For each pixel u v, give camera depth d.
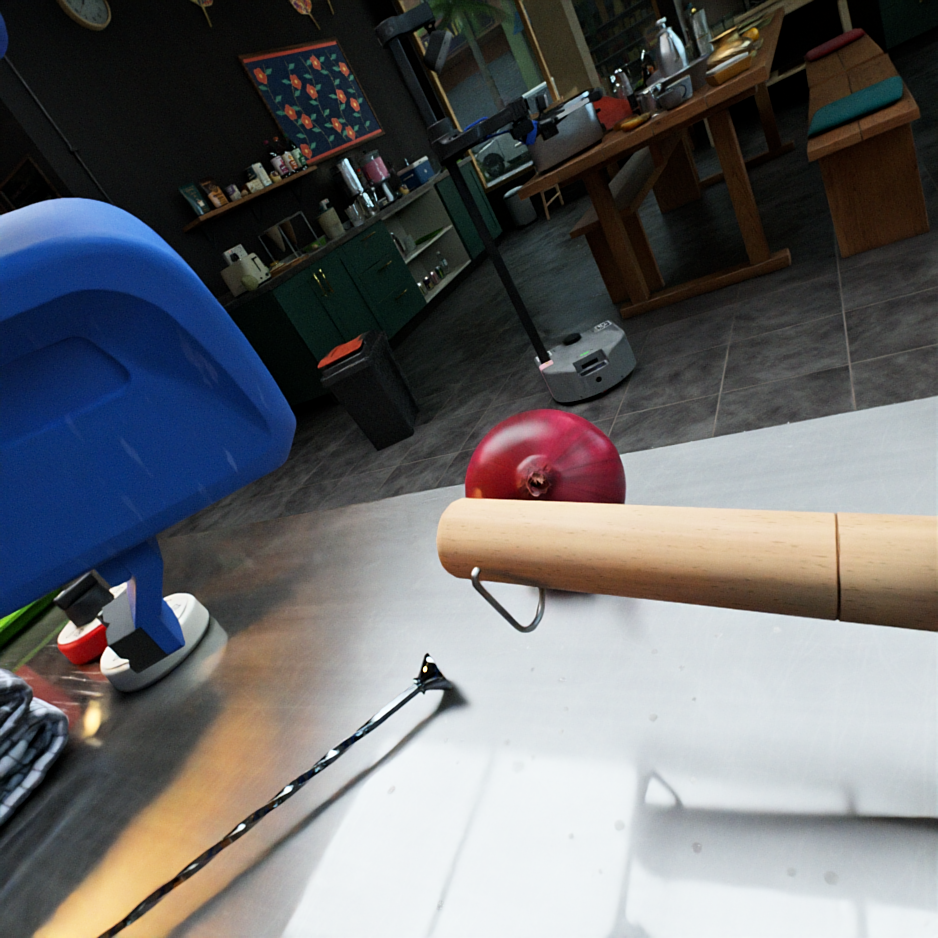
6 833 0.353
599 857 0.188
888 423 0.283
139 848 0.290
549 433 0.291
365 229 4.591
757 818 0.177
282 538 0.517
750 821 0.177
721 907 0.164
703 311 2.513
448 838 0.218
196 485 0.157
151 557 0.168
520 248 5.655
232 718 0.339
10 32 3.364
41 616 0.659
